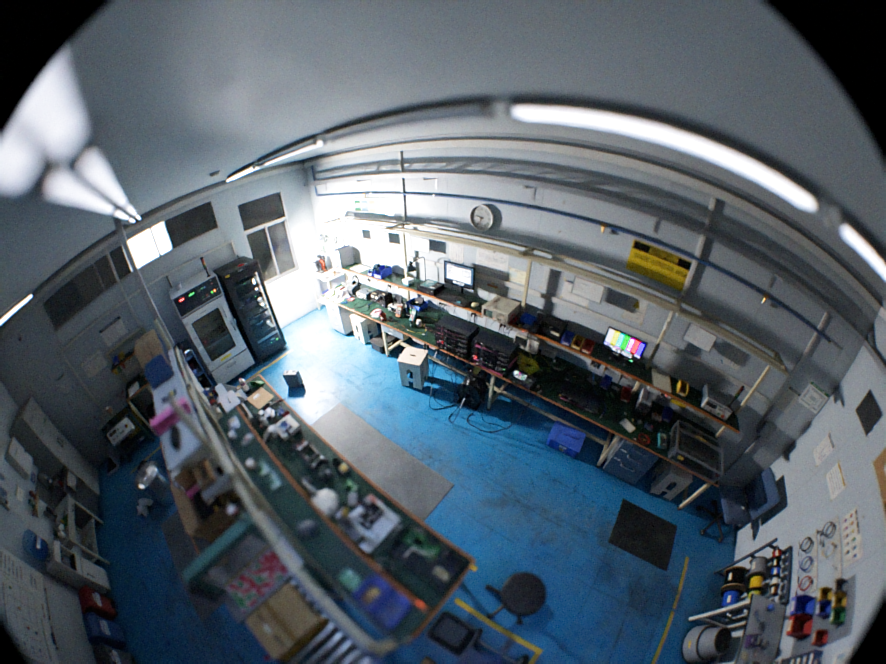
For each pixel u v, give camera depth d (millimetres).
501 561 2227
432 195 2988
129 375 2880
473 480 2859
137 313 2763
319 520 1397
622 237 2059
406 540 1703
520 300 3168
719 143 403
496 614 1877
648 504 2439
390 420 3477
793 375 1328
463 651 1426
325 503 1614
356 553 1273
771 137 198
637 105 500
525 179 2253
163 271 2903
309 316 5466
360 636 707
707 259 1617
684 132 472
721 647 894
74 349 1941
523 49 331
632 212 1870
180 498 1545
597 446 3063
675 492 2319
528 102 742
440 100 880
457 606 1951
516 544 2335
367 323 4476
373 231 3837
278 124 855
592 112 639
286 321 5224
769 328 1414
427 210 3212
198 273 3355
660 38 135
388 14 207
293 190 4082
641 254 2022
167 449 1205
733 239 1357
